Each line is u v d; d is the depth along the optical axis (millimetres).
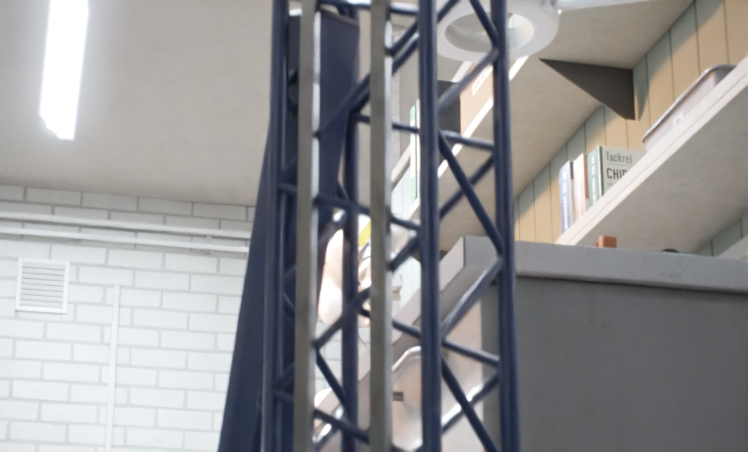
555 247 1361
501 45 762
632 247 2353
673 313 1380
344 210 746
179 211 6214
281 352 766
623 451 1329
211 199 6214
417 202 3312
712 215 2222
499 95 753
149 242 6086
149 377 5982
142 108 5389
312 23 790
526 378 1328
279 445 752
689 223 2253
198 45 4933
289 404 746
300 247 759
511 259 728
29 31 4846
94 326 5992
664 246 2348
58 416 5855
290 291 799
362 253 2888
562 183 2513
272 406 754
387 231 714
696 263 1390
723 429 1358
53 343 5933
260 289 803
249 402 790
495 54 758
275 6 821
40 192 6098
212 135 5609
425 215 697
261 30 4835
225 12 4724
